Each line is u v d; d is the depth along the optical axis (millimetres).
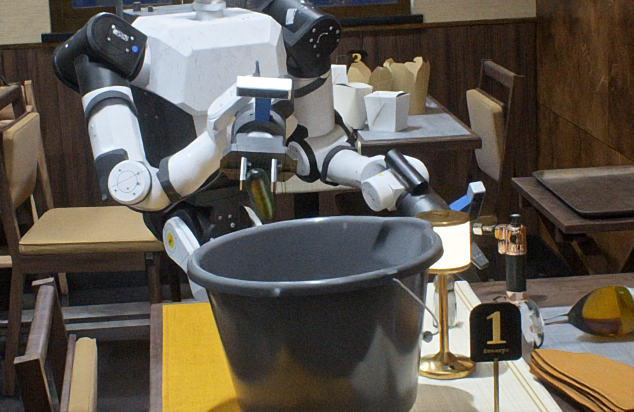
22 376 2014
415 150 4122
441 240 2028
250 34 2795
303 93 2999
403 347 1980
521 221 5640
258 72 2627
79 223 4496
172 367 2341
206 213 2894
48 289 2355
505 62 5514
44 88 5378
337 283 1878
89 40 2679
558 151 5293
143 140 2915
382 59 5469
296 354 1932
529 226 5647
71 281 5526
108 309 5281
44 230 4441
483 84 4751
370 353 1944
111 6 5416
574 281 2718
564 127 5194
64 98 5392
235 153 2445
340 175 3011
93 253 4337
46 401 2025
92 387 2182
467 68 5505
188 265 2020
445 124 4337
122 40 2716
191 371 2319
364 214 4474
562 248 3694
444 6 5466
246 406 2024
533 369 2208
